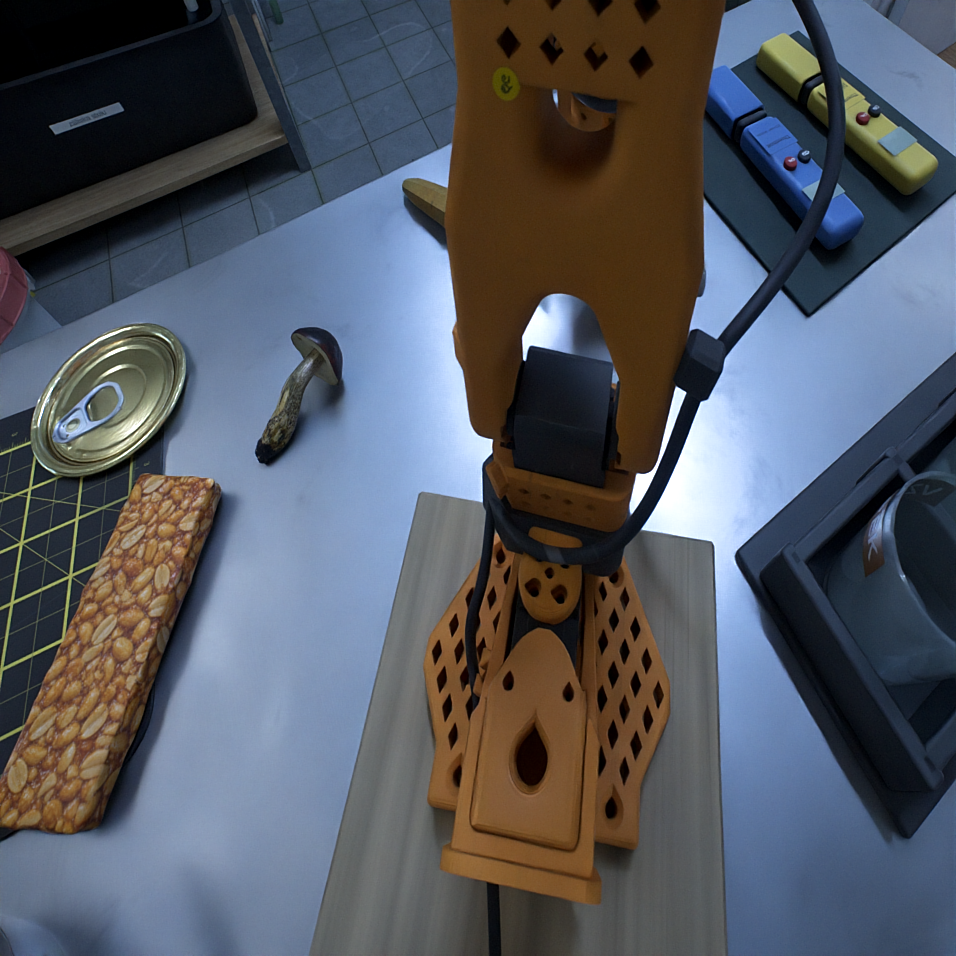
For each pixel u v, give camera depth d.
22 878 0.221
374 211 0.400
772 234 0.385
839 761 0.240
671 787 0.222
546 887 0.154
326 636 0.263
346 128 1.818
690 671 0.242
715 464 0.307
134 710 0.240
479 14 0.093
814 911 0.217
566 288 0.126
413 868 0.210
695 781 0.223
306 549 0.283
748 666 0.258
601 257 0.118
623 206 0.110
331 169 1.723
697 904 0.205
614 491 0.176
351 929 0.202
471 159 0.110
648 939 0.201
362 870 0.210
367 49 2.035
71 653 0.245
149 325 0.341
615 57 0.092
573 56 0.094
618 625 0.235
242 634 0.264
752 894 0.219
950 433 0.310
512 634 0.210
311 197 1.663
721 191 0.405
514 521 0.193
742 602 0.271
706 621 0.252
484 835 0.160
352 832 0.215
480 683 0.192
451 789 0.208
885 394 0.328
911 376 0.334
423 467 0.305
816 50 0.150
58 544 0.282
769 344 0.345
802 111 0.451
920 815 0.227
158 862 0.224
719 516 0.292
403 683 0.240
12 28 1.591
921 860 0.225
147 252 1.554
